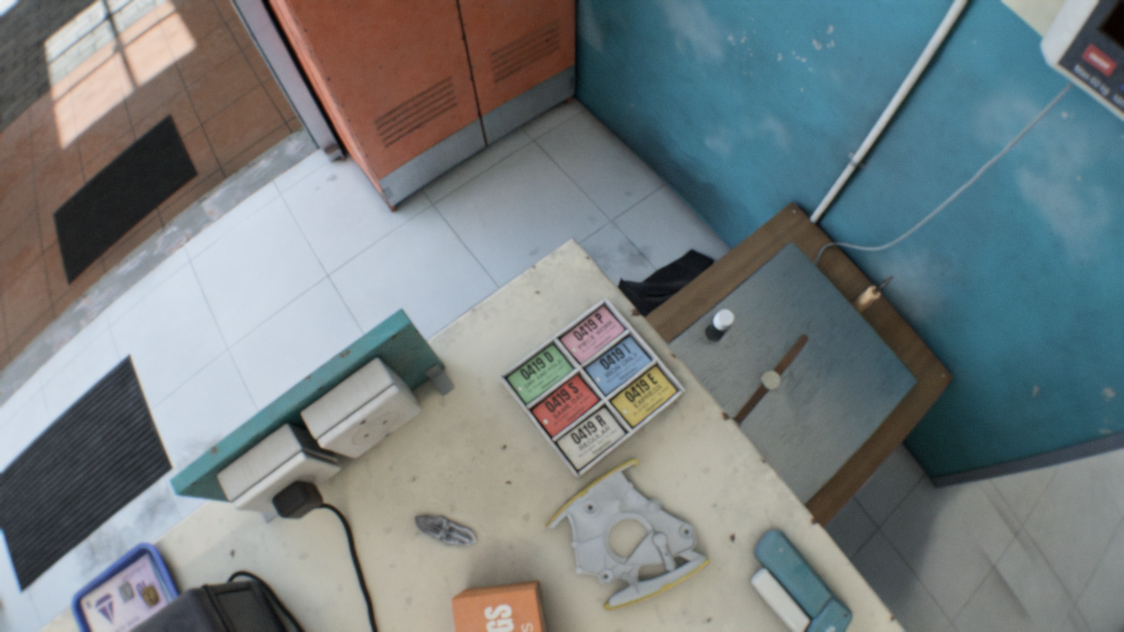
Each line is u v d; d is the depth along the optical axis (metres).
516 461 0.559
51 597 1.262
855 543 1.308
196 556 0.522
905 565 1.272
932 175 0.860
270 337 1.581
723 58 1.153
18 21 2.521
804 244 1.195
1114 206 0.557
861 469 1.007
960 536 1.285
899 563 1.276
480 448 0.565
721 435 0.561
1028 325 0.822
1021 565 1.229
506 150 1.797
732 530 0.524
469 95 1.496
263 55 1.399
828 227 1.203
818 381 0.993
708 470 0.548
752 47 1.057
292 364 1.548
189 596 0.393
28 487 1.394
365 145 1.389
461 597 0.447
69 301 1.660
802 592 0.474
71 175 1.893
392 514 0.541
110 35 2.257
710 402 0.574
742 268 1.178
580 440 0.550
